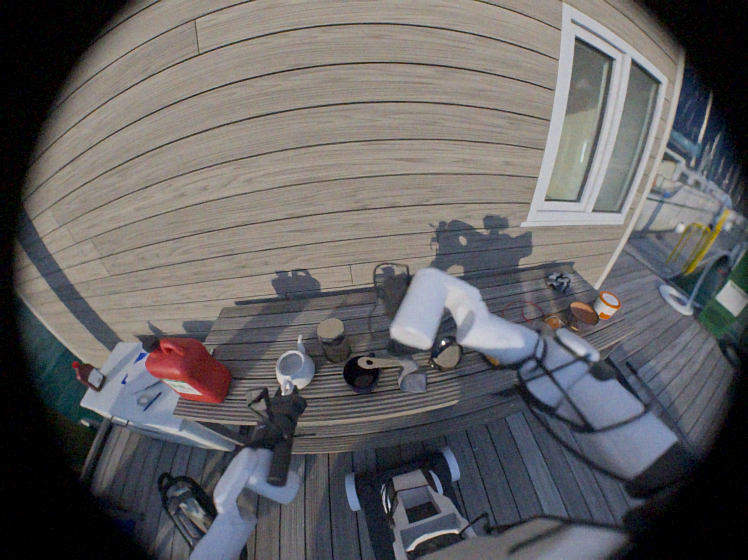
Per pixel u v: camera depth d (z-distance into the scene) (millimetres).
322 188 717
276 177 664
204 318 1001
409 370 549
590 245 1099
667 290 1826
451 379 620
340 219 800
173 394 714
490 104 601
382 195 767
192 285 860
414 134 648
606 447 147
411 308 297
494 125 647
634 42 373
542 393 257
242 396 564
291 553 567
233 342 736
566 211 935
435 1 386
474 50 486
